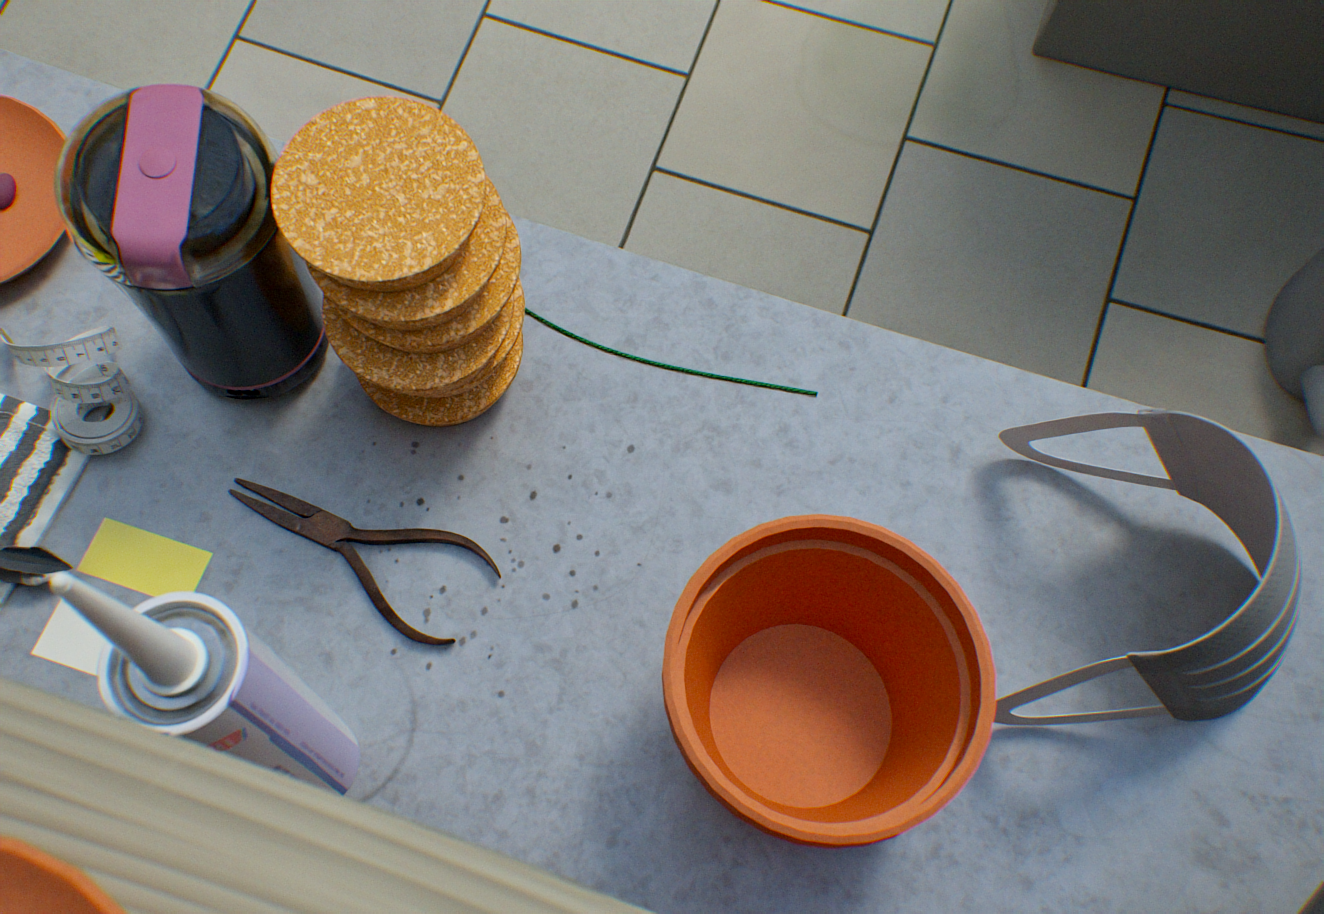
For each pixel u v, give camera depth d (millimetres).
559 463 737
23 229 785
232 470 737
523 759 681
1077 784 676
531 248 785
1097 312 1748
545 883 315
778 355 760
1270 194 1805
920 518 725
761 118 1857
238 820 321
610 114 1862
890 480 732
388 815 322
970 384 752
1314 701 690
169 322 655
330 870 317
